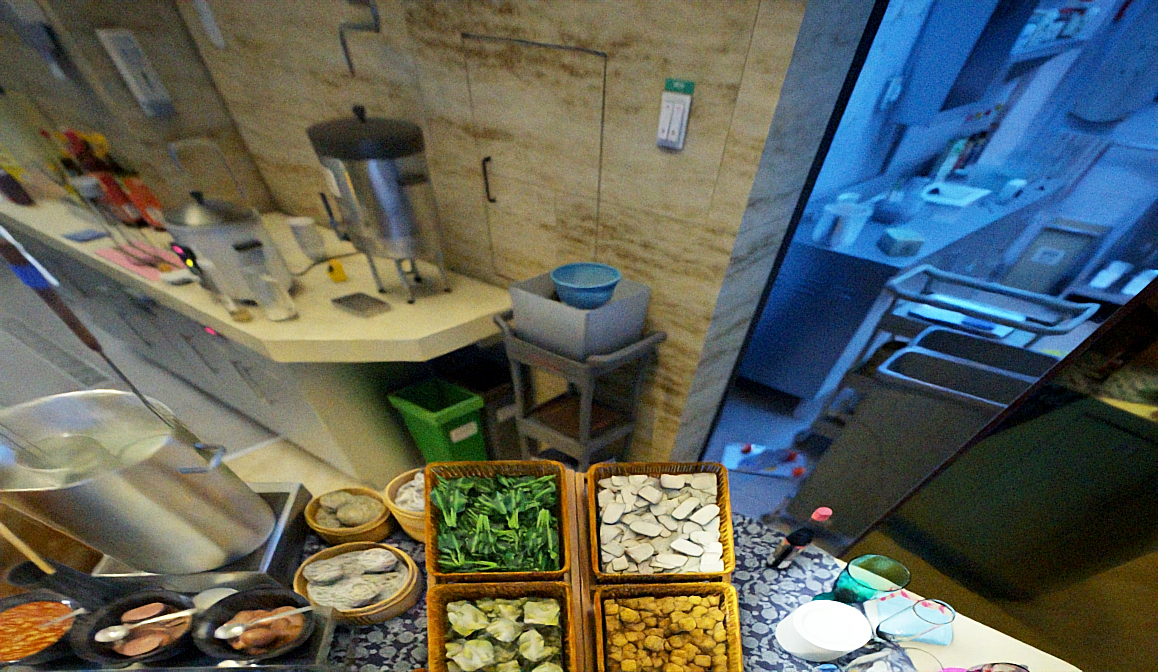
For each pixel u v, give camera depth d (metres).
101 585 0.869
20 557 0.834
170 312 1.844
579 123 1.136
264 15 1.394
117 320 2.484
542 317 1.323
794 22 0.820
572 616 0.708
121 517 0.678
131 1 1.495
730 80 0.924
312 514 1.002
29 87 1.863
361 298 1.621
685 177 1.096
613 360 1.314
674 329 1.422
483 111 1.245
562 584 0.710
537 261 1.516
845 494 1.823
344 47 1.224
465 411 1.877
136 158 1.814
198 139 1.662
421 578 0.941
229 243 1.413
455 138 1.349
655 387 1.641
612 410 1.815
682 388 1.577
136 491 0.657
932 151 2.408
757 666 0.859
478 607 0.739
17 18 1.450
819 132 1.049
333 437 1.906
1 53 1.785
